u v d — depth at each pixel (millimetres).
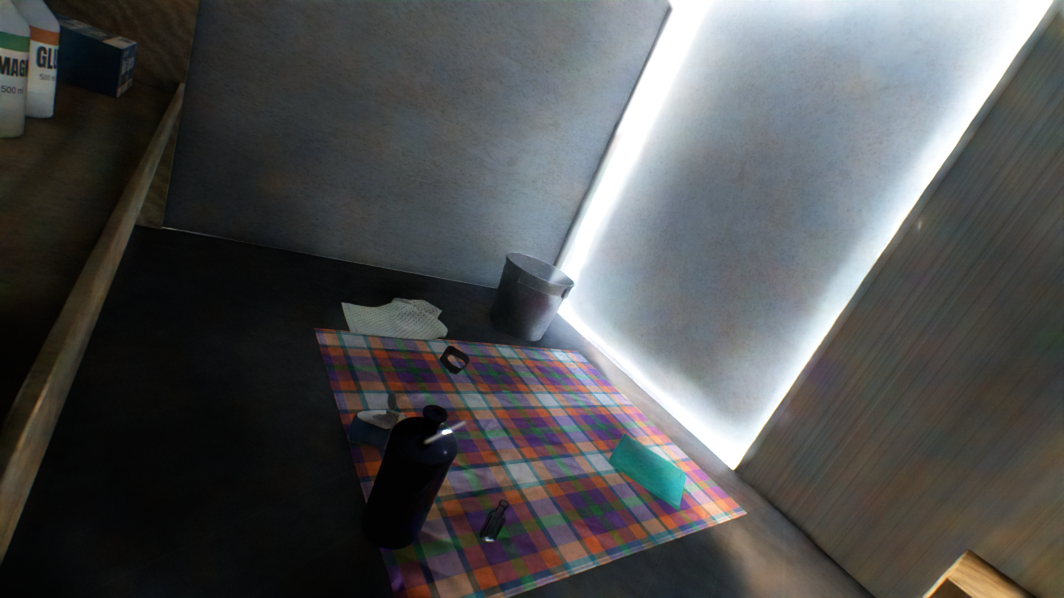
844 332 1232
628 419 1431
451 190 1754
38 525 545
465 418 1087
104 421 702
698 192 1719
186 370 866
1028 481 942
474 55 1562
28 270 362
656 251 1832
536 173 1917
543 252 2144
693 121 1780
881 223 1256
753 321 1492
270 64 1288
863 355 1192
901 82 1265
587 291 2102
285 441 808
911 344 1119
